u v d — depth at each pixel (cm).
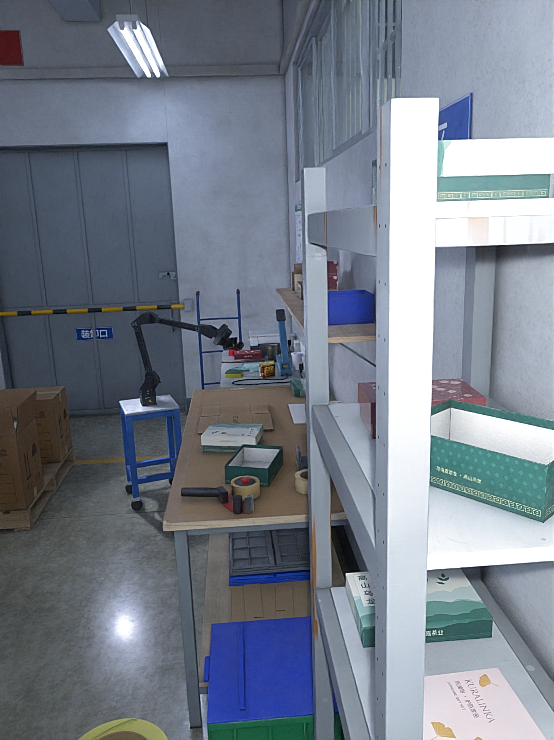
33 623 272.0
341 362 297.3
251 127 511.7
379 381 57.5
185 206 522.3
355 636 112.0
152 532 349.6
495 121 113.8
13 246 532.9
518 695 97.0
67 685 234.2
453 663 104.4
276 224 531.4
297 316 229.9
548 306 97.9
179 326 362.2
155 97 500.9
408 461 55.9
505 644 108.6
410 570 58.5
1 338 539.4
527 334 105.4
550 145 71.7
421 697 62.0
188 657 205.4
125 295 549.7
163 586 296.6
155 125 505.8
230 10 490.4
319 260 111.8
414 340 53.3
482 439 91.3
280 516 193.0
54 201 527.0
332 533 341.5
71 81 493.5
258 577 262.1
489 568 127.2
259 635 188.2
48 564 319.8
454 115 132.5
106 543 339.1
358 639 111.2
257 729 158.4
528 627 110.6
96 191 527.7
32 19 481.3
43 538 347.0
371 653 107.5
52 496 401.3
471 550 64.7
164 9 486.7
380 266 54.9
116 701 225.5
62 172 522.1
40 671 242.2
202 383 534.7
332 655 107.3
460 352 137.6
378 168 53.8
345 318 207.9
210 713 158.7
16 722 217.4
